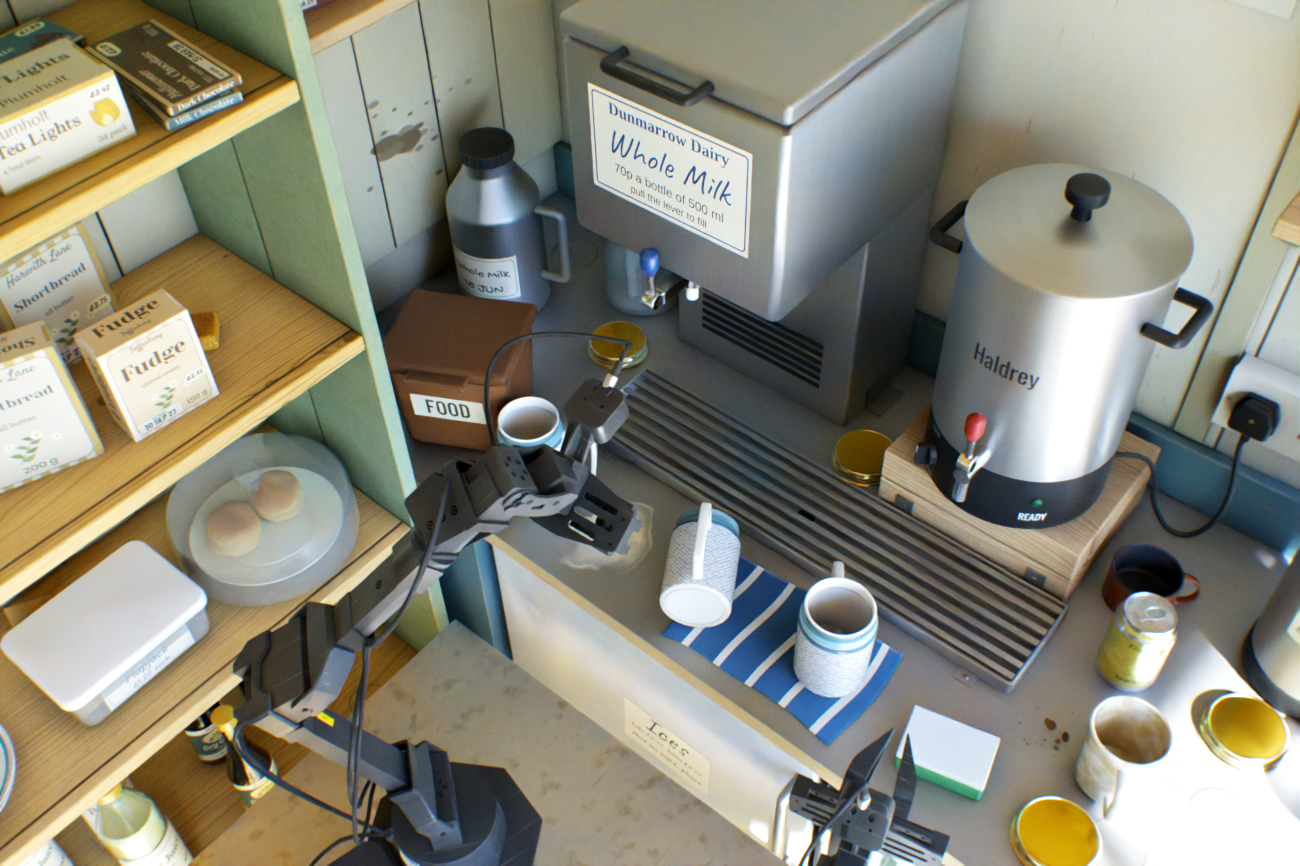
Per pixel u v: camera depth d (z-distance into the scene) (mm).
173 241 1516
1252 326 1382
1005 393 1295
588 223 1470
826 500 1591
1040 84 1393
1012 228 1235
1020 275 1196
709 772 1646
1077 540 1414
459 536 1077
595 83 1318
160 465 1265
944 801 1306
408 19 1651
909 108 1361
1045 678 1405
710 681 1416
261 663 1184
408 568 1089
